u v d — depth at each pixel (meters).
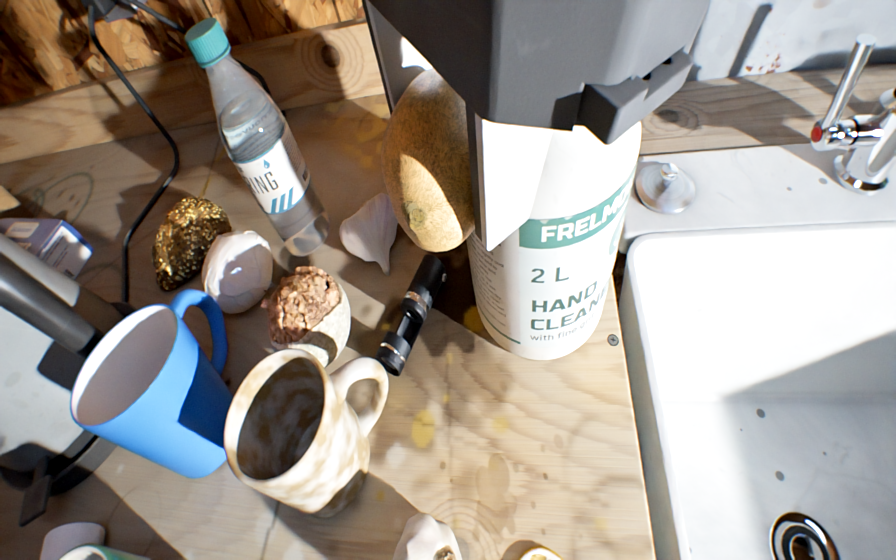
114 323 0.401
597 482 0.288
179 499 0.346
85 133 0.710
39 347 0.325
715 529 0.543
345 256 0.450
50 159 0.744
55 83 0.663
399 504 0.308
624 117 0.060
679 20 0.060
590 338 0.344
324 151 0.559
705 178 0.454
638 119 0.065
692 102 0.527
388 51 0.129
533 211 0.221
